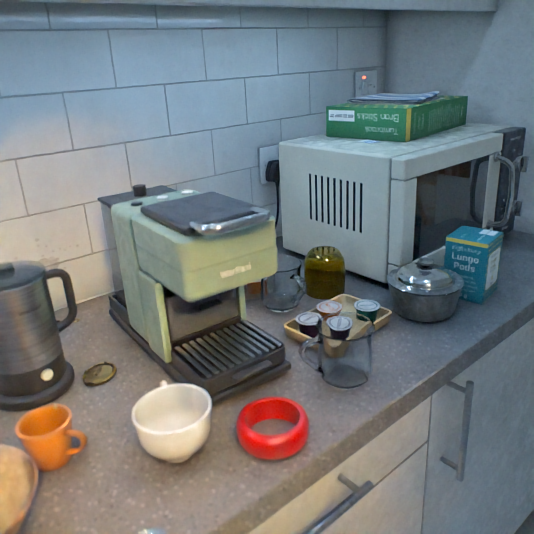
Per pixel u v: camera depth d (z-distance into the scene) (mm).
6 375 679
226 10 1057
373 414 649
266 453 574
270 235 670
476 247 882
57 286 966
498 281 995
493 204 1119
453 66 1273
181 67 1022
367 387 702
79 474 578
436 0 1008
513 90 1180
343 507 648
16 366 675
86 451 612
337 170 993
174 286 641
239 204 686
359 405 667
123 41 935
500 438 1086
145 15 950
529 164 1197
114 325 906
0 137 842
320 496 683
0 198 865
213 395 670
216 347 726
